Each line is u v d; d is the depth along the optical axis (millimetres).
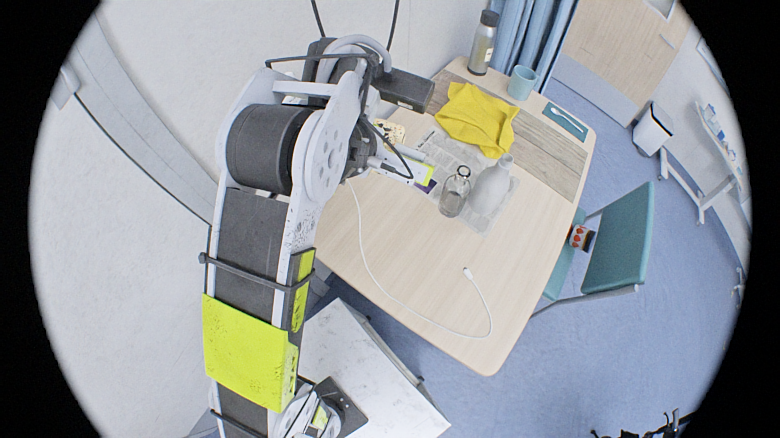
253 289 153
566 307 1247
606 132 1762
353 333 608
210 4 224
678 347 1021
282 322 149
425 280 600
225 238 154
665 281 1245
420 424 516
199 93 305
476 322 559
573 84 1898
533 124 782
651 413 857
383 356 586
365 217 661
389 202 676
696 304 1123
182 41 228
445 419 519
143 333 383
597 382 1052
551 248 622
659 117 1332
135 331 358
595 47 1471
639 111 1651
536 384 1095
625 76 1445
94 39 100
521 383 1105
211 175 413
